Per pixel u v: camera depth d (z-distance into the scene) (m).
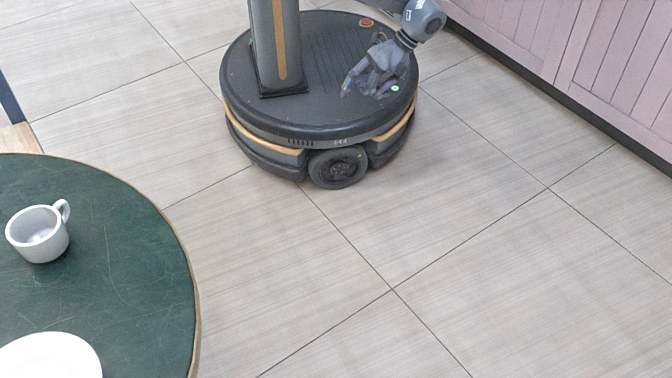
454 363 1.445
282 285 1.589
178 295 0.705
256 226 1.719
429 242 1.680
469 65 2.203
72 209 0.791
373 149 1.752
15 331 0.676
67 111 2.046
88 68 2.197
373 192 1.801
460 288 1.582
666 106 1.669
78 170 0.837
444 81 2.143
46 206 0.726
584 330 1.501
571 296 1.565
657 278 1.601
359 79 1.517
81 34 2.336
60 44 2.294
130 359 0.653
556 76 1.935
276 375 1.427
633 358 1.452
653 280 1.596
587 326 1.508
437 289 1.580
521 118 2.013
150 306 0.696
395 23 2.379
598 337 1.489
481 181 1.828
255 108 1.656
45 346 0.650
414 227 1.714
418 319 1.522
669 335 1.492
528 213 1.748
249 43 1.839
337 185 1.789
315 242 1.681
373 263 1.634
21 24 2.381
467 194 1.795
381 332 1.499
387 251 1.660
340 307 1.546
